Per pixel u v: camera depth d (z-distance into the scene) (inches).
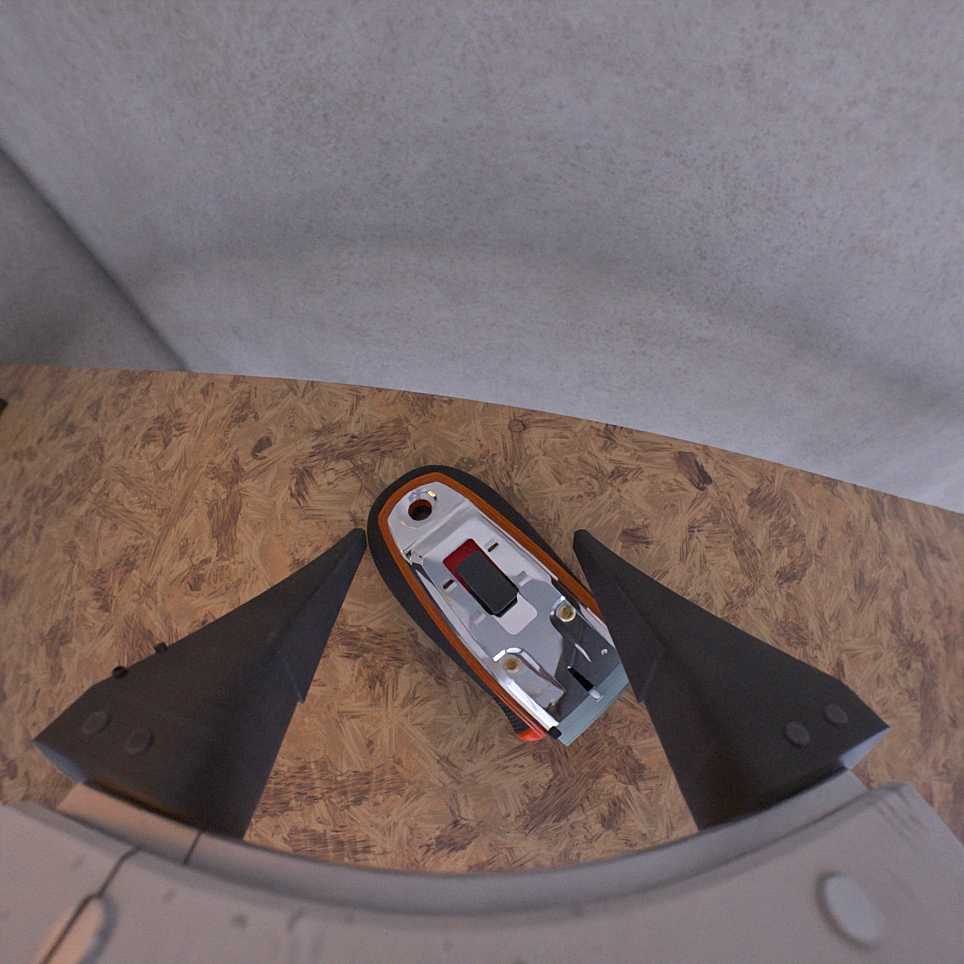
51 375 7.51
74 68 4.26
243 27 4.55
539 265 12.70
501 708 3.89
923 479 15.60
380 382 22.01
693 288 11.56
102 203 9.17
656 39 4.45
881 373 10.58
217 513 5.47
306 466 5.97
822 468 18.96
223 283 14.96
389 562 4.58
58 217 9.24
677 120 6.19
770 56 3.86
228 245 12.58
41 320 10.23
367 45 5.44
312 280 14.81
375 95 6.90
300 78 6.16
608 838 3.20
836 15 2.66
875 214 5.73
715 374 15.27
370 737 4.00
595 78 5.79
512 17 4.67
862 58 3.04
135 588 4.59
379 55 5.73
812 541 5.41
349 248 13.00
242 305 16.60
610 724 4.15
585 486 5.93
